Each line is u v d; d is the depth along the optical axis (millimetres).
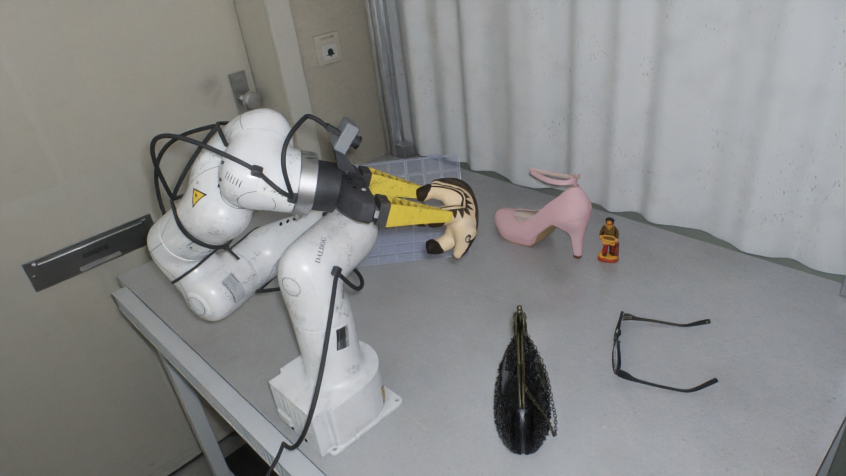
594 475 726
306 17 1514
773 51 928
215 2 1493
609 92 1163
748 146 1023
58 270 1425
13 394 1449
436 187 791
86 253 1458
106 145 1420
